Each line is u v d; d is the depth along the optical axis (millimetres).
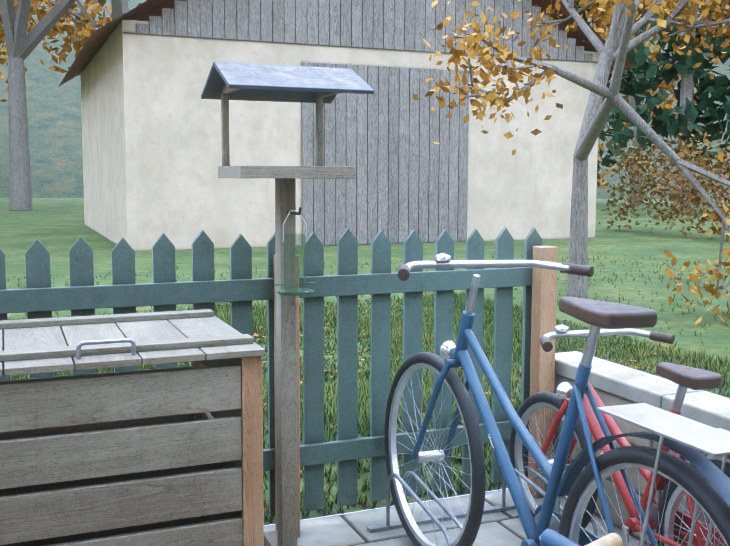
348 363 3041
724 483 1639
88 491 1965
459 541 2558
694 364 5520
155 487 2022
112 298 2695
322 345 2998
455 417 2601
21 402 1893
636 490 2915
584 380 2023
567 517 2059
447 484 3238
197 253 2806
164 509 2034
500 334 3265
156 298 2746
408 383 3138
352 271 3015
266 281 2878
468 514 2521
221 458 2075
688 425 1753
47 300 2624
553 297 3237
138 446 1998
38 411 1908
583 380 2023
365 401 4416
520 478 3112
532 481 3311
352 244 3006
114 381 1964
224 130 2620
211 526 2081
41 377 2659
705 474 1655
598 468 1934
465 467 3261
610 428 2640
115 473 1984
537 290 3235
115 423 2561
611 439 1949
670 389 2844
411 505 3226
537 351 3249
